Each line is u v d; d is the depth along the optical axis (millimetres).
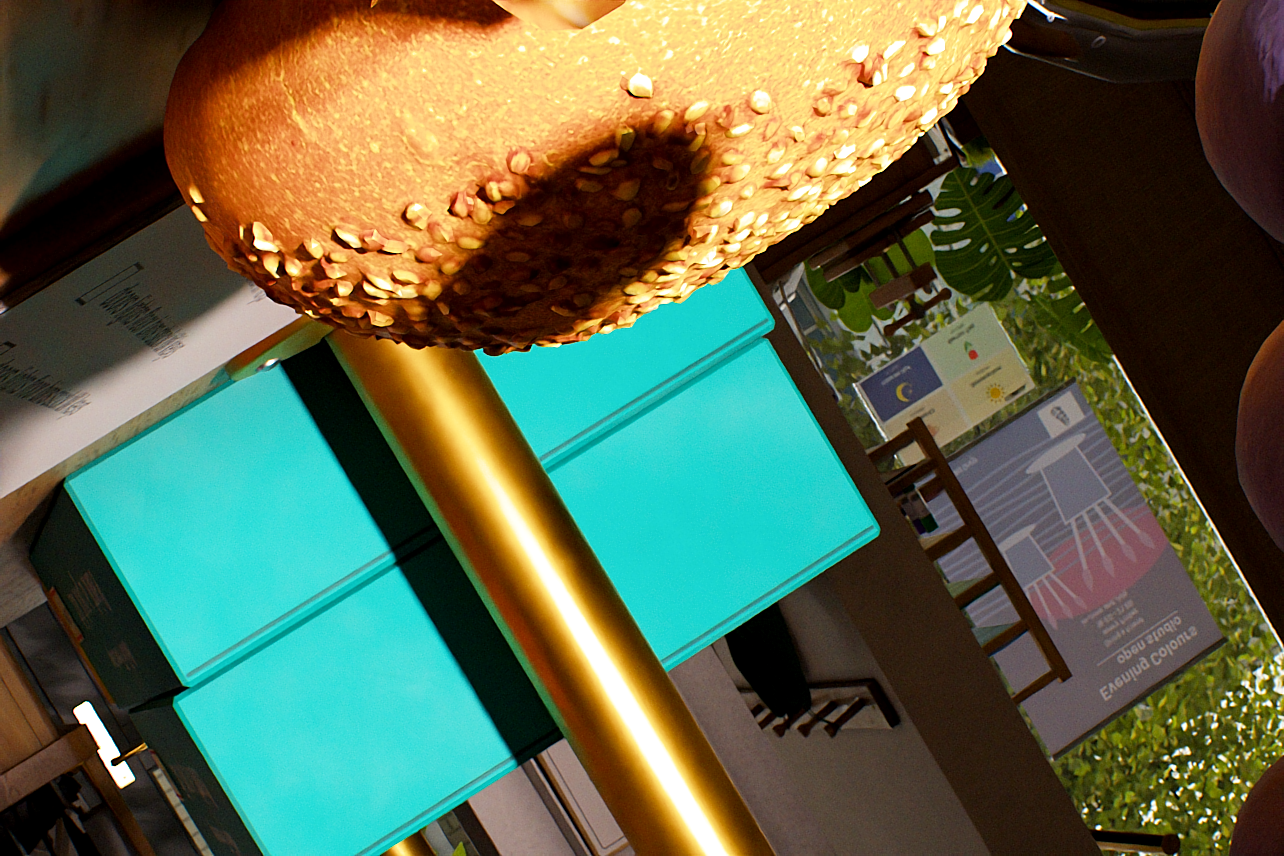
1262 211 120
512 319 204
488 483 547
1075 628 7523
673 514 610
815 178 198
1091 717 7507
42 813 4191
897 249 6781
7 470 429
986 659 5050
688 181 190
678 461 612
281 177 193
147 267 297
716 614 610
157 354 394
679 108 184
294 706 589
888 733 5185
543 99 182
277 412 593
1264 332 3907
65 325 303
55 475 561
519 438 554
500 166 186
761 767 2322
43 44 190
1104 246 3772
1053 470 7556
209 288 352
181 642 582
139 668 650
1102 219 3788
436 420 547
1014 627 5623
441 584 598
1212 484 3729
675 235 196
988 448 7524
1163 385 3737
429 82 182
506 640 556
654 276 201
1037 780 5046
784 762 6011
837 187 204
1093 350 7298
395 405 548
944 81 199
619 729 548
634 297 205
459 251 193
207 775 607
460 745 595
